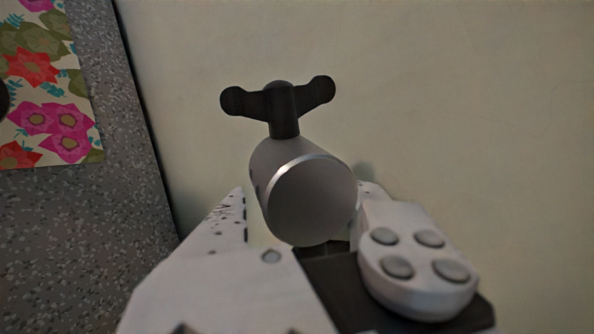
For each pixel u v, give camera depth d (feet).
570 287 0.425
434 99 0.493
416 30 0.499
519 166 0.443
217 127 0.748
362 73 0.551
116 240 0.675
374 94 0.543
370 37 0.538
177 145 0.832
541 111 0.425
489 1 0.445
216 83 0.738
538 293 0.444
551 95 0.418
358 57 0.552
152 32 0.846
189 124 0.800
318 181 0.292
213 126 0.755
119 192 0.718
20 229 0.537
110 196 0.696
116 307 0.630
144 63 0.876
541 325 0.446
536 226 0.439
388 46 0.523
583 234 0.413
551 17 0.411
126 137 0.783
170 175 0.858
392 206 0.240
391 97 0.528
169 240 0.793
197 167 0.798
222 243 0.234
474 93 0.464
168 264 0.173
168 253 0.778
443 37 0.479
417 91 0.506
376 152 0.550
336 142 0.588
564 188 0.419
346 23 0.558
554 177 0.424
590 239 0.410
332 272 0.190
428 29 0.489
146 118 0.893
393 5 0.514
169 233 0.800
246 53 0.683
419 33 0.497
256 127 0.686
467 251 0.487
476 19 0.455
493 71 0.449
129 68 0.865
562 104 0.413
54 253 0.568
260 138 0.683
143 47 0.872
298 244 0.307
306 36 0.602
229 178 0.742
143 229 0.740
